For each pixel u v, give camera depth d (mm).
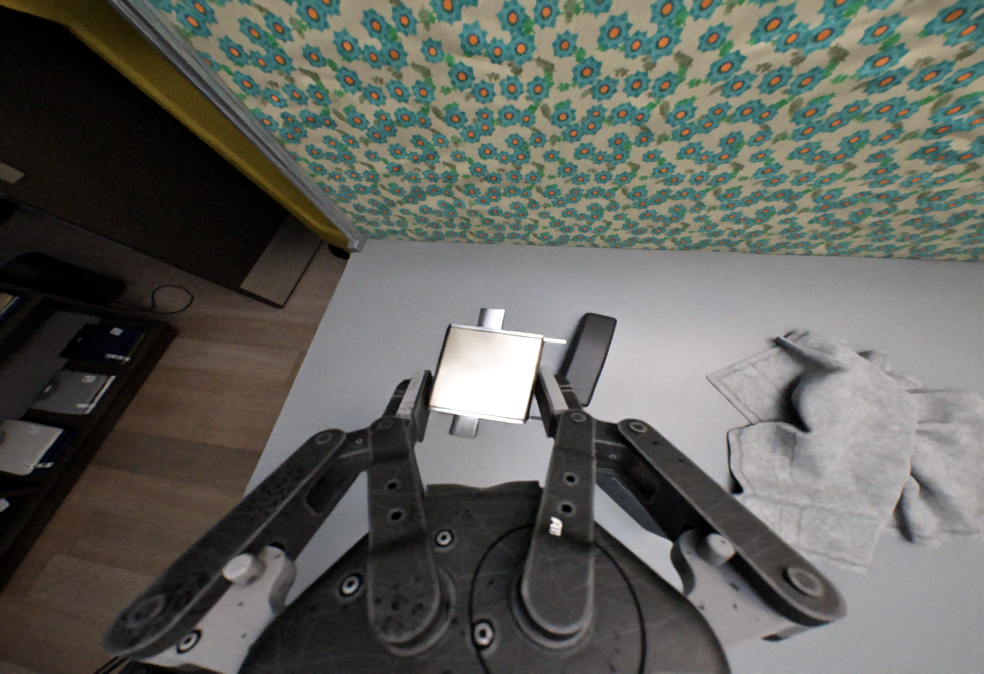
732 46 212
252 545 67
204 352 1444
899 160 283
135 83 700
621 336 416
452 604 55
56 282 1413
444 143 317
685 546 69
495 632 52
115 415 1320
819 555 297
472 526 69
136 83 697
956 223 354
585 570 54
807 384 338
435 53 236
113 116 832
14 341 1206
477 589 58
